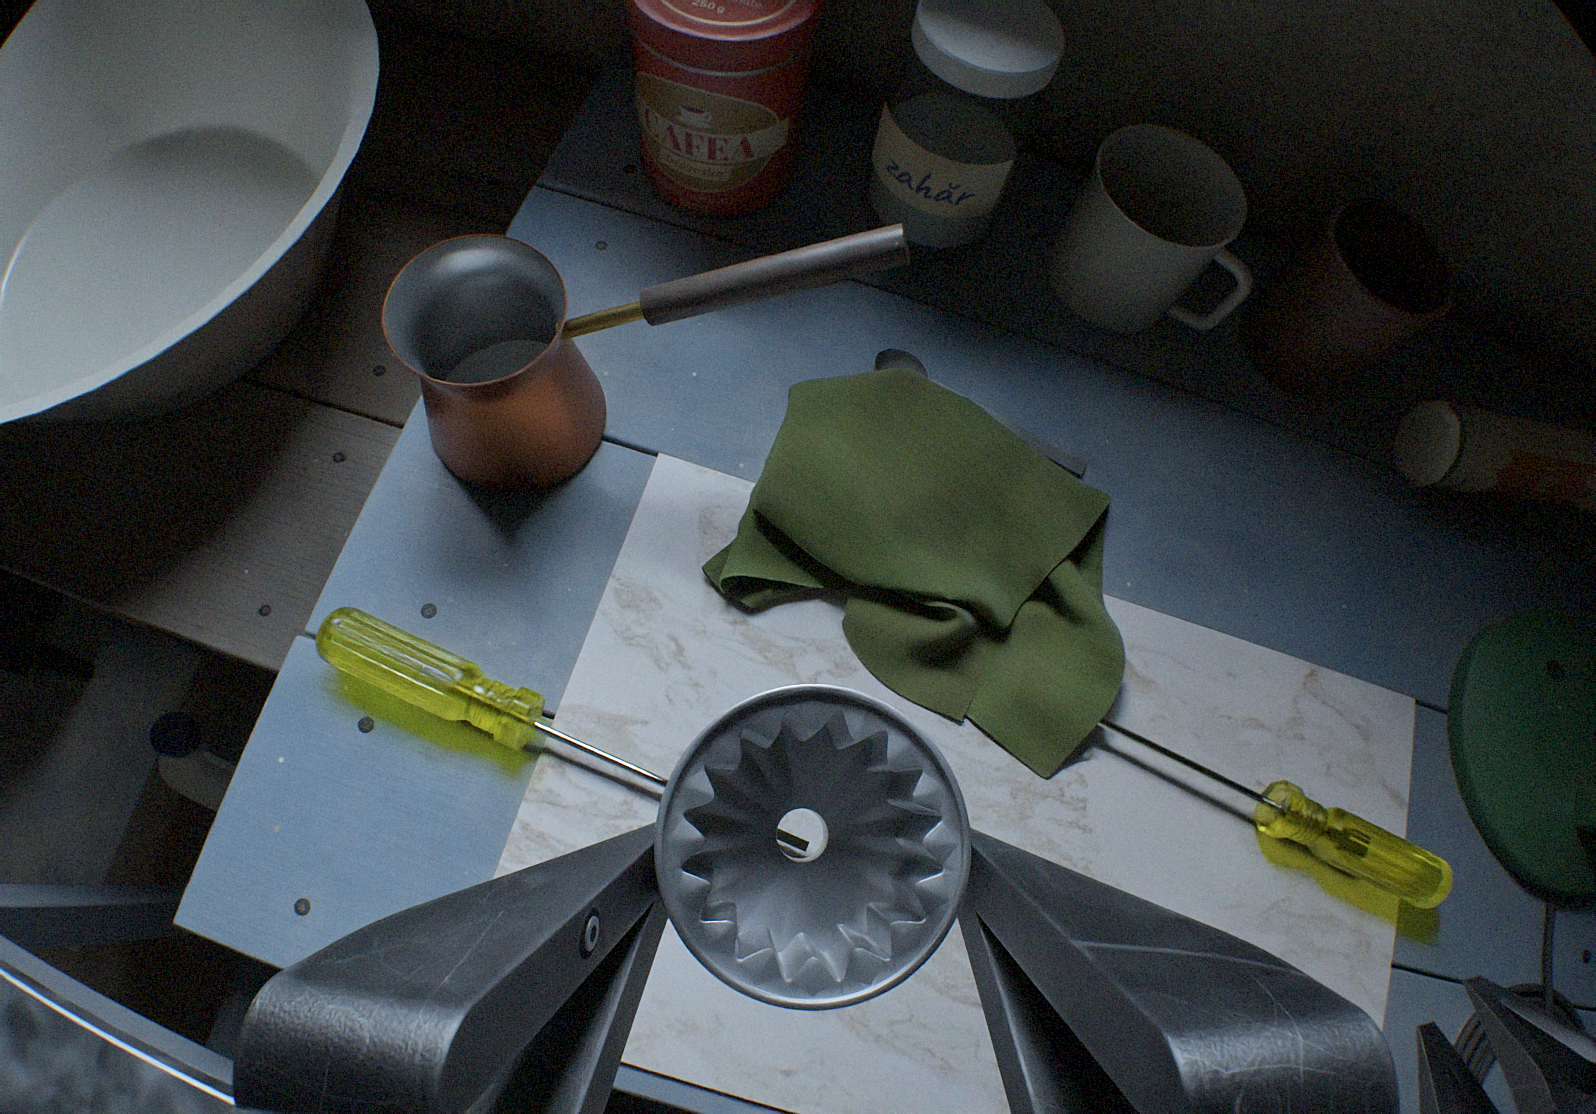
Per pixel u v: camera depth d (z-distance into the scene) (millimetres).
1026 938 100
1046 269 491
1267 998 70
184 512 443
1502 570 465
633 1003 116
